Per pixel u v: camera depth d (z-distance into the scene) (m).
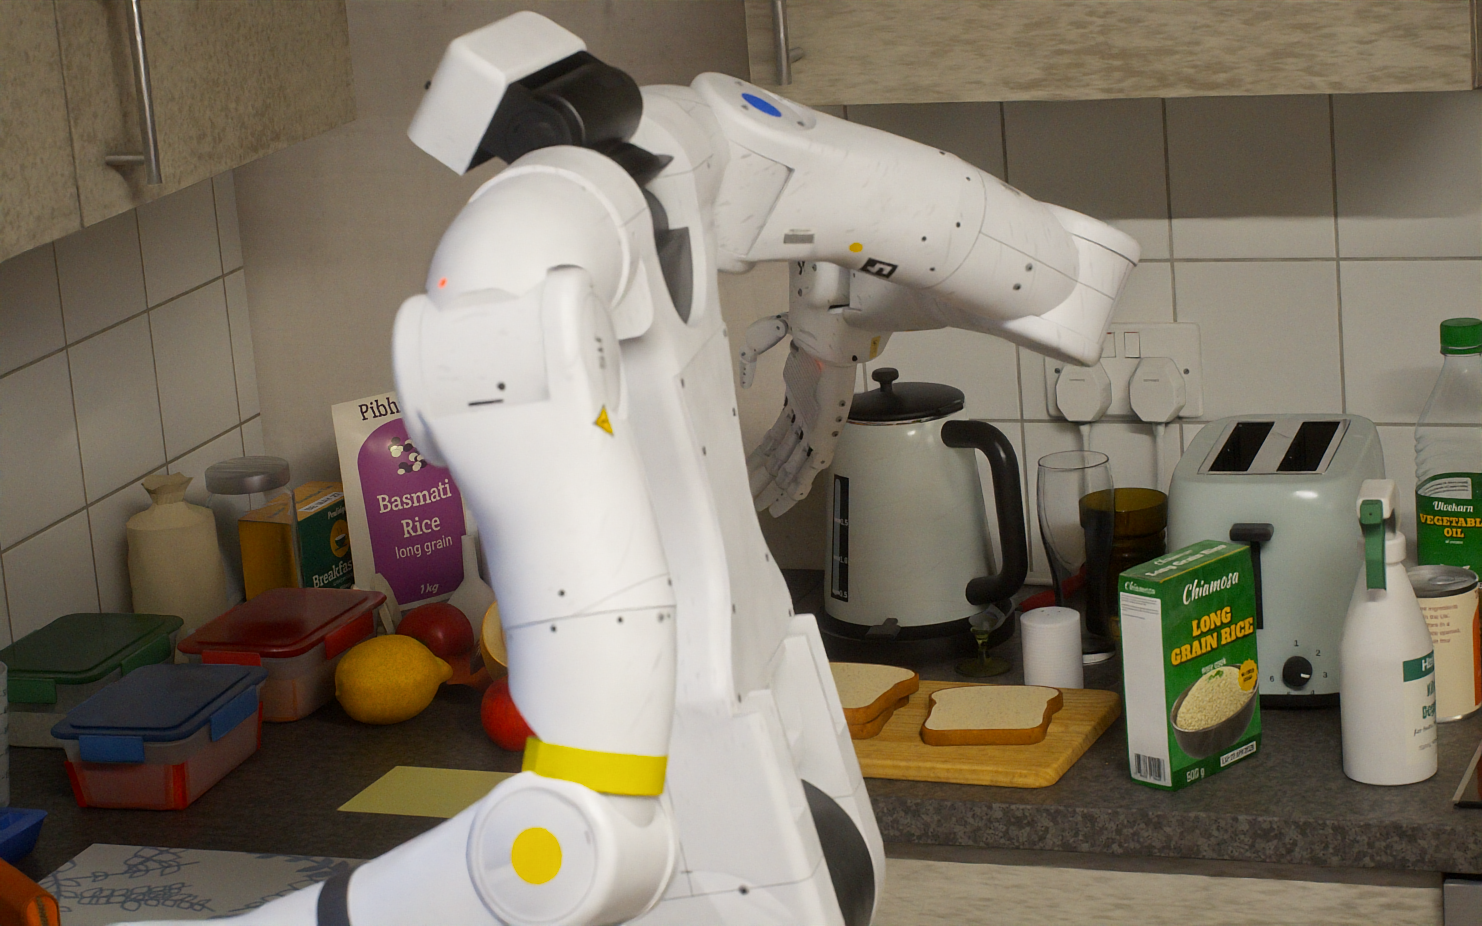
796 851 2.152
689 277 2.215
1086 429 3.323
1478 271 3.183
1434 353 3.215
